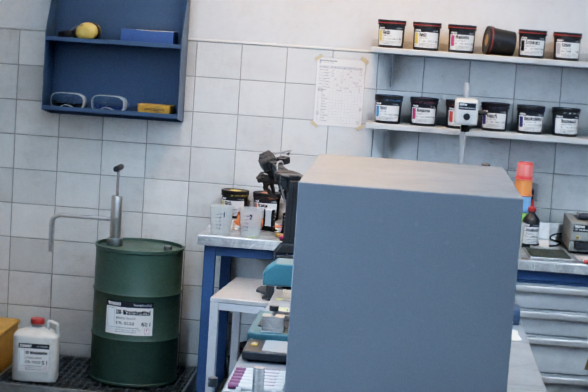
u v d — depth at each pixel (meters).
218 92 6.546
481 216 3.015
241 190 6.511
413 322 3.050
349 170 3.348
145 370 6.224
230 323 6.656
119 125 6.597
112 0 6.533
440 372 3.057
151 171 6.608
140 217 6.635
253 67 6.521
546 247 6.074
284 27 6.492
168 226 6.629
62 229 6.669
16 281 6.713
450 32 6.289
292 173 5.631
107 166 6.622
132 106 6.577
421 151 6.502
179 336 6.681
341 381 3.076
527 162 6.257
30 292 6.713
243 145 6.562
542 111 6.274
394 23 6.274
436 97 6.471
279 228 6.226
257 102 6.537
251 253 5.947
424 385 3.063
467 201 3.014
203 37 6.526
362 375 3.071
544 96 6.433
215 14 6.510
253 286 5.722
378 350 3.062
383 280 3.046
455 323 3.043
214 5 6.507
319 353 3.073
